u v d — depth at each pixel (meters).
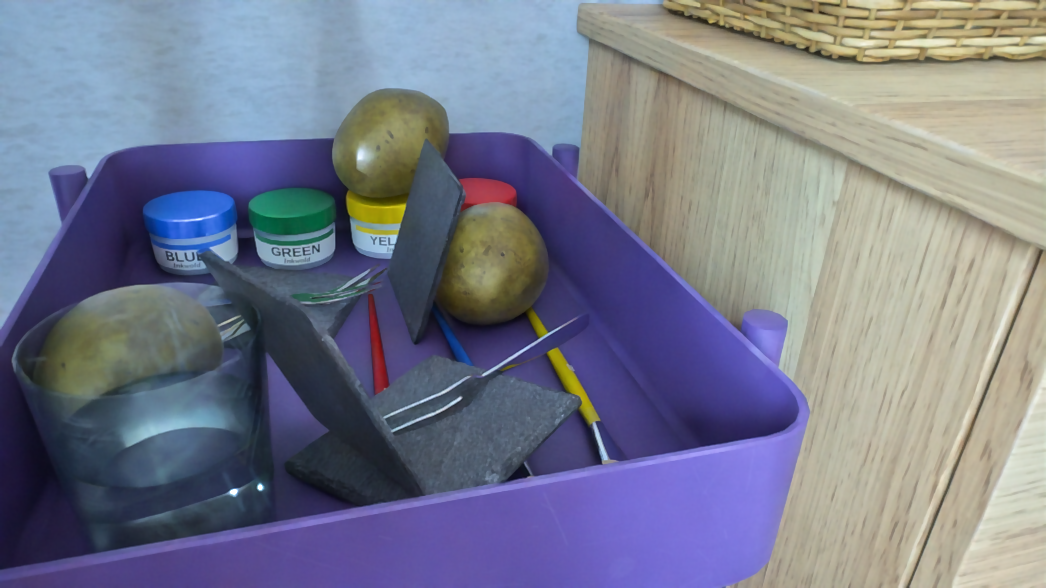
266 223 0.501
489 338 0.453
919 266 0.299
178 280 0.499
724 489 0.268
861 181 0.324
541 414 0.332
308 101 0.569
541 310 0.487
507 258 0.430
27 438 0.311
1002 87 0.357
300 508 0.321
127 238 0.526
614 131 0.564
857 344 0.337
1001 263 0.263
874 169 0.301
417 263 0.460
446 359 0.390
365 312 0.474
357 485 0.311
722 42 0.437
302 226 0.503
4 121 0.515
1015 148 0.260
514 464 0.309
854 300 0.336
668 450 0.368
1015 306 0.263
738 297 0.426
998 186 0.248
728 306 0.437
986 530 0.288
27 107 0.516
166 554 0.209
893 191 0.308
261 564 0.220
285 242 0.506
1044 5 0.403
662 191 0.501
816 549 0.380
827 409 0.361
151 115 0.541
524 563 0.254
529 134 0.634
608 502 0.253
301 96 0.566
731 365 0.334
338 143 0.500
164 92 0.537
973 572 0.300
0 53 0.497
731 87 0.390
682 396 0.382
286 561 0.223
